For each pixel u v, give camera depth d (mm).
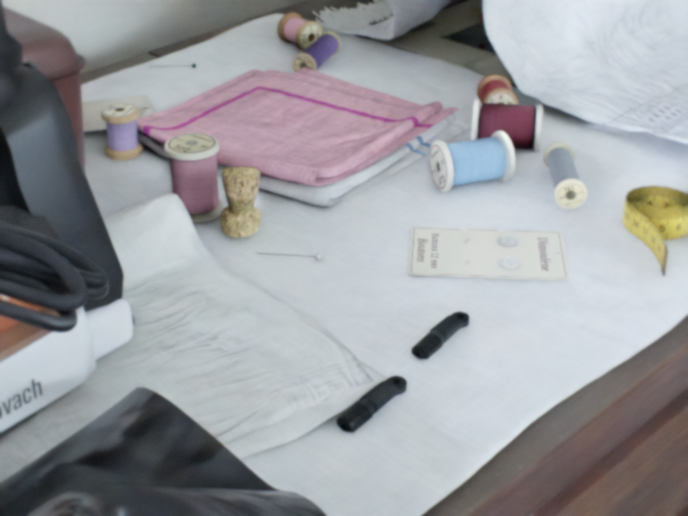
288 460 532
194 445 500
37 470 501
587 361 595
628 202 704
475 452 534
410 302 643
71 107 714
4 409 533
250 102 861
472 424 552
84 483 492
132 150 801
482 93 854
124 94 899
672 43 947
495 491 516
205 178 713
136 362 594
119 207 741
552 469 544
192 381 579
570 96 856
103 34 1071
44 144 550
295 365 587
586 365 592
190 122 833
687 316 633
